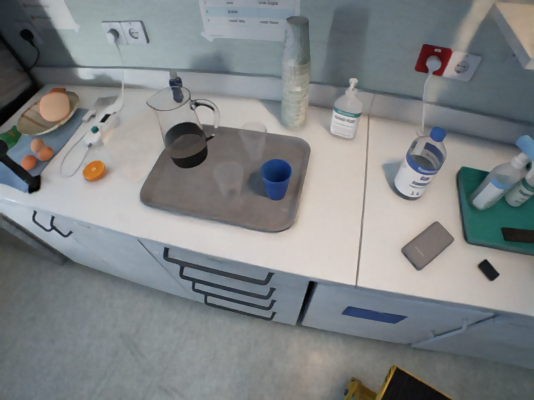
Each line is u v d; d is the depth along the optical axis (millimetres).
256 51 860
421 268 630
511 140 844
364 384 1248
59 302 1490
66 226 920
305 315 1138
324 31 756
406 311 809
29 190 800
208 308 1479
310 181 792
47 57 1043
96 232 868
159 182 802
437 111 846
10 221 1154
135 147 887
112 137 919
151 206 763
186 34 855
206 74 952
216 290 1077
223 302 1245
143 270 1135
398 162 822
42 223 994
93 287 1542
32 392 1236
